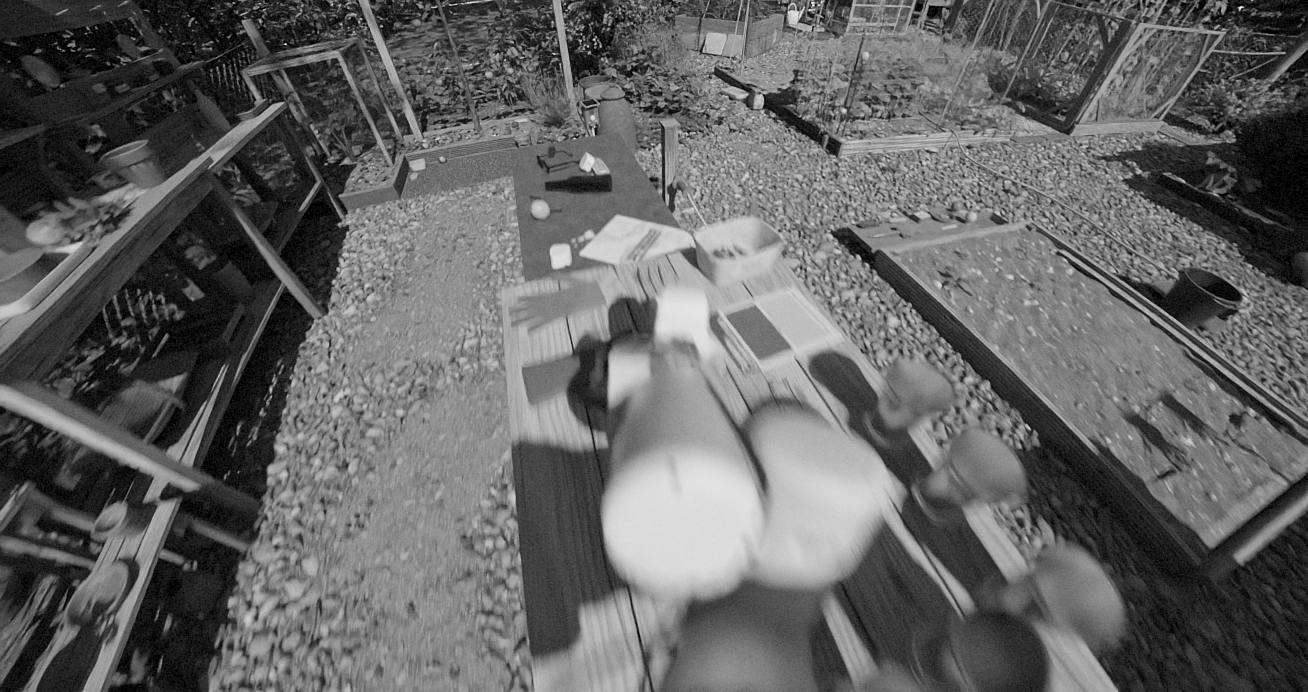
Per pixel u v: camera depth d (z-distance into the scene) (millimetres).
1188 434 1263
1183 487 1136
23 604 968
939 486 446
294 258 2241
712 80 4321
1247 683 842
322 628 1017
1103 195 2633
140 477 1050
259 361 1655
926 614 412
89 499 1000
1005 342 1563
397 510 1241
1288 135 2346
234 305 1430
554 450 554
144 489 1025
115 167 1036
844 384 619
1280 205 2515
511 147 3119
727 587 235
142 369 1203
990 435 434
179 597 950
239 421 1466
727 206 2440
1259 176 2911
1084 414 1330
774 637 251
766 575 257
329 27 5731
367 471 1320
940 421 1439
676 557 223
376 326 1805
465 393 1544
